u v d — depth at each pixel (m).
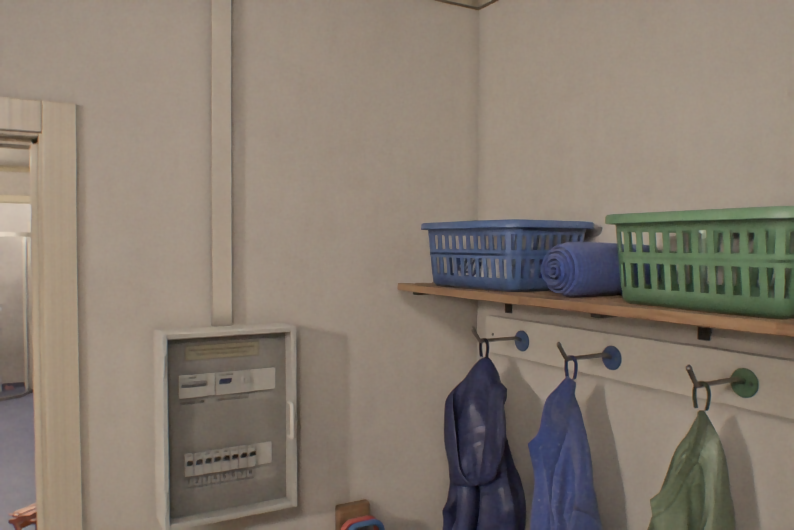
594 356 1.293
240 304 1.428
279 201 1.464
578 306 1.052
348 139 1.542
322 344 1.525
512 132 1.605
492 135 1.672
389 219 1.601
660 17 1.233
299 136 1.483
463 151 1.702
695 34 1.170
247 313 1.436
